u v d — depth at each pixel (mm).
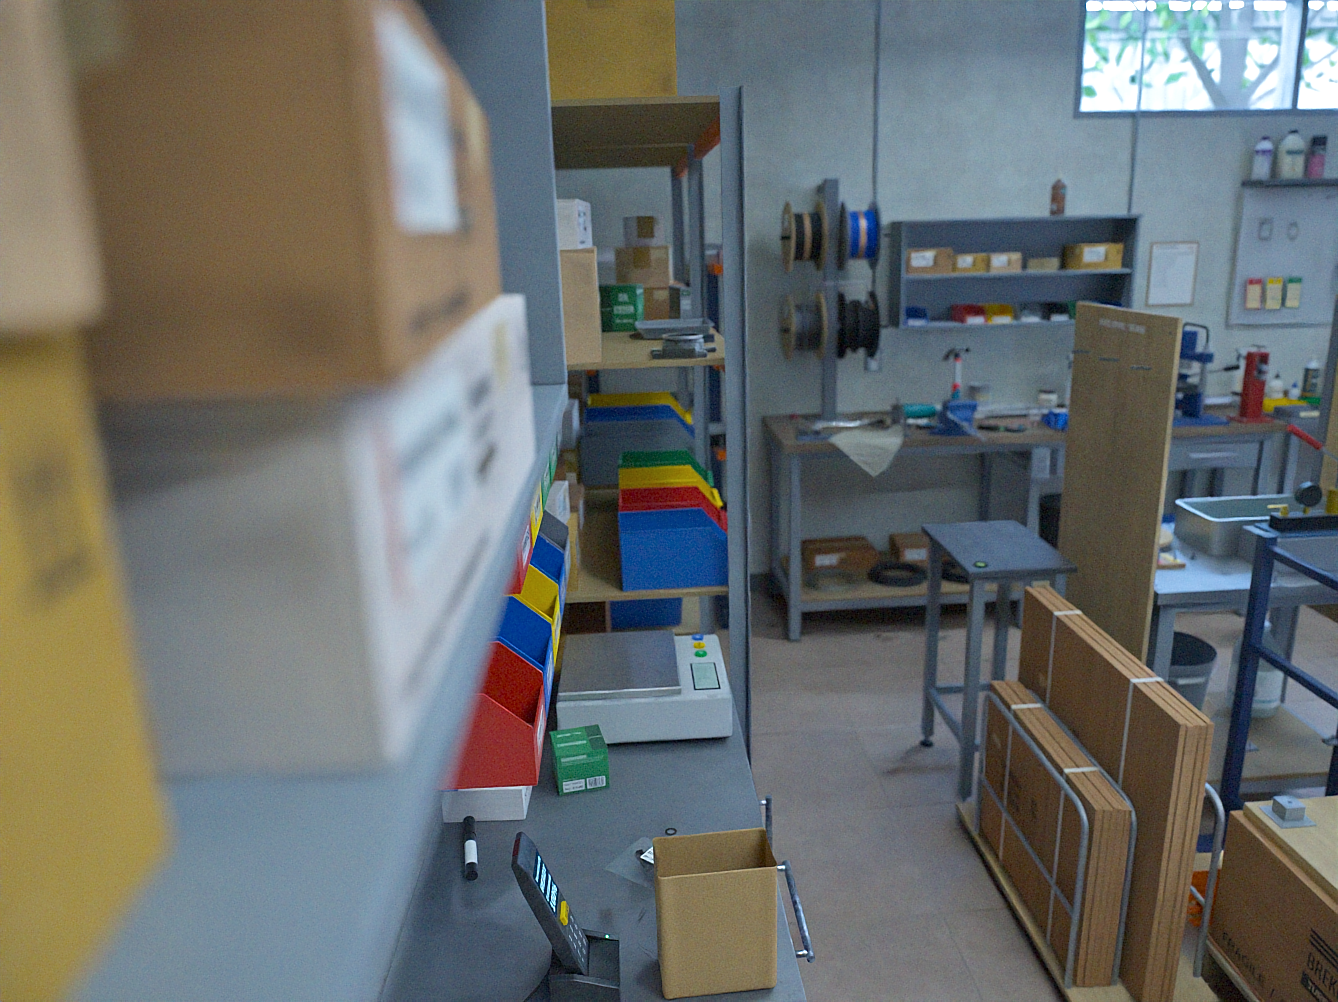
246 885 184
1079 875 2078
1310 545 2597
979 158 4296
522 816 1450
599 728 1571
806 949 1266
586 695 1618
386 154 200
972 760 2901
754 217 4314
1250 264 4452
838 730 3450
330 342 195
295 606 213
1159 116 4287
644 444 2748
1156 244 4435
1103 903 2098
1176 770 1924
